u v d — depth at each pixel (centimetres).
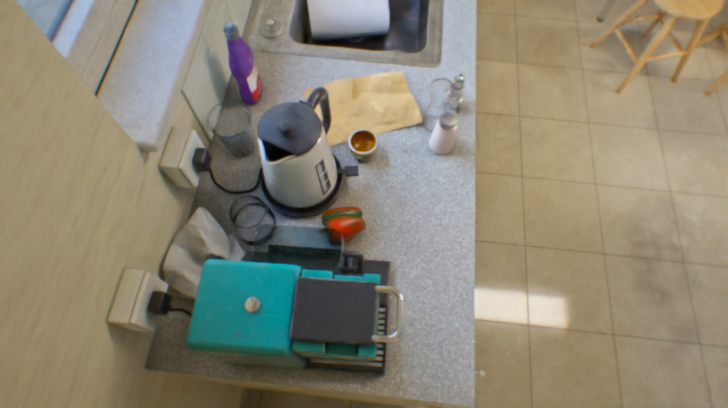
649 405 168.3
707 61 237.6
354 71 116.8
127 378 80.9
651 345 177.3
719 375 173.1
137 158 76.9
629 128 219.4
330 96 111.6
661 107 224.9
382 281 92.0
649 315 182.2
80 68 75.3
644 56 210.4
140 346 84.4
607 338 178.2
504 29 244.9
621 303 184.0
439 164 105.7
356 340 64.3
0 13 47.6
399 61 117.9
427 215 100.3
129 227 76.6
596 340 177.8
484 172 208.3
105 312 72.1
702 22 201.1
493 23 246.7
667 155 213.4
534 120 220.6
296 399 167.5
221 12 105.1
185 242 91.2
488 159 211.2
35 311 56.9
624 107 224.6
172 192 91.0
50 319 59.8
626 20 223.0
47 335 59.5
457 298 92.8
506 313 181.7
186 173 86.1
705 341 178.2
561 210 200.8
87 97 62.6
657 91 229.0
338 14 133.1
